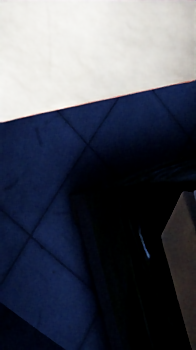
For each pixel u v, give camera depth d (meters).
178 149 1.876
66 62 0.228
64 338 1.436
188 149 1.916
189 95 1.947
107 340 1.552
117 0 0.189
